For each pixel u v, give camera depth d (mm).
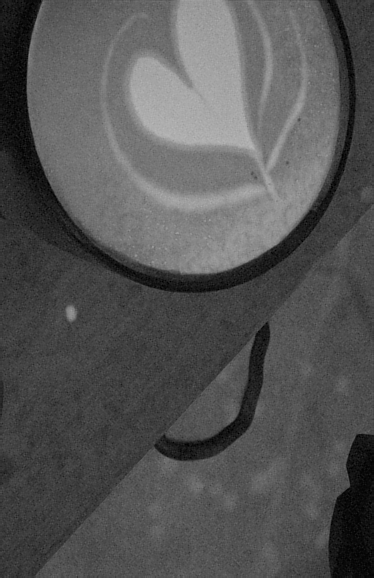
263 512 1482
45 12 191
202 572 1435
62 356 301
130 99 203
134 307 312
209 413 1408
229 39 214
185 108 210
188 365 326
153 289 315
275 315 1450
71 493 308
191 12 208
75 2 194
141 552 1375
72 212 199
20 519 300
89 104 198
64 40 194
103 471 313
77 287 301
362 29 348
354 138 352
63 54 194
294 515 1515
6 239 287
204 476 1416
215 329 330
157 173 208
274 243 227
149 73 204
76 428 306
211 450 1393
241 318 335
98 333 306
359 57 348
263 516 1483
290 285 344
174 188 211
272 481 1484
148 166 207
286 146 225
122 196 204
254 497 1469
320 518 1544
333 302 1506
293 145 226
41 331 296
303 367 1490
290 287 345
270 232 226
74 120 197
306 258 347
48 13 191
